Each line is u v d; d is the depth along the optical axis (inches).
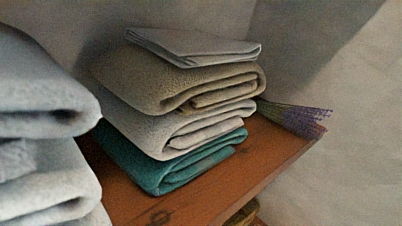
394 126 18.69
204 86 10.95
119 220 10.35
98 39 14.99
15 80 4.43
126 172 12.13
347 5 19.20
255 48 12.94
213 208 11.77
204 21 20.81
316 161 23.82
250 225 29.71
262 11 24.51
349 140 21.23
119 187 11.97
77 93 5.24
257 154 16.61
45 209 6.08
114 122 11.98
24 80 4.57
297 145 18.63
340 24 19.82
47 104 4.77
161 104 9.61
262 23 24.79
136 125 11.00
